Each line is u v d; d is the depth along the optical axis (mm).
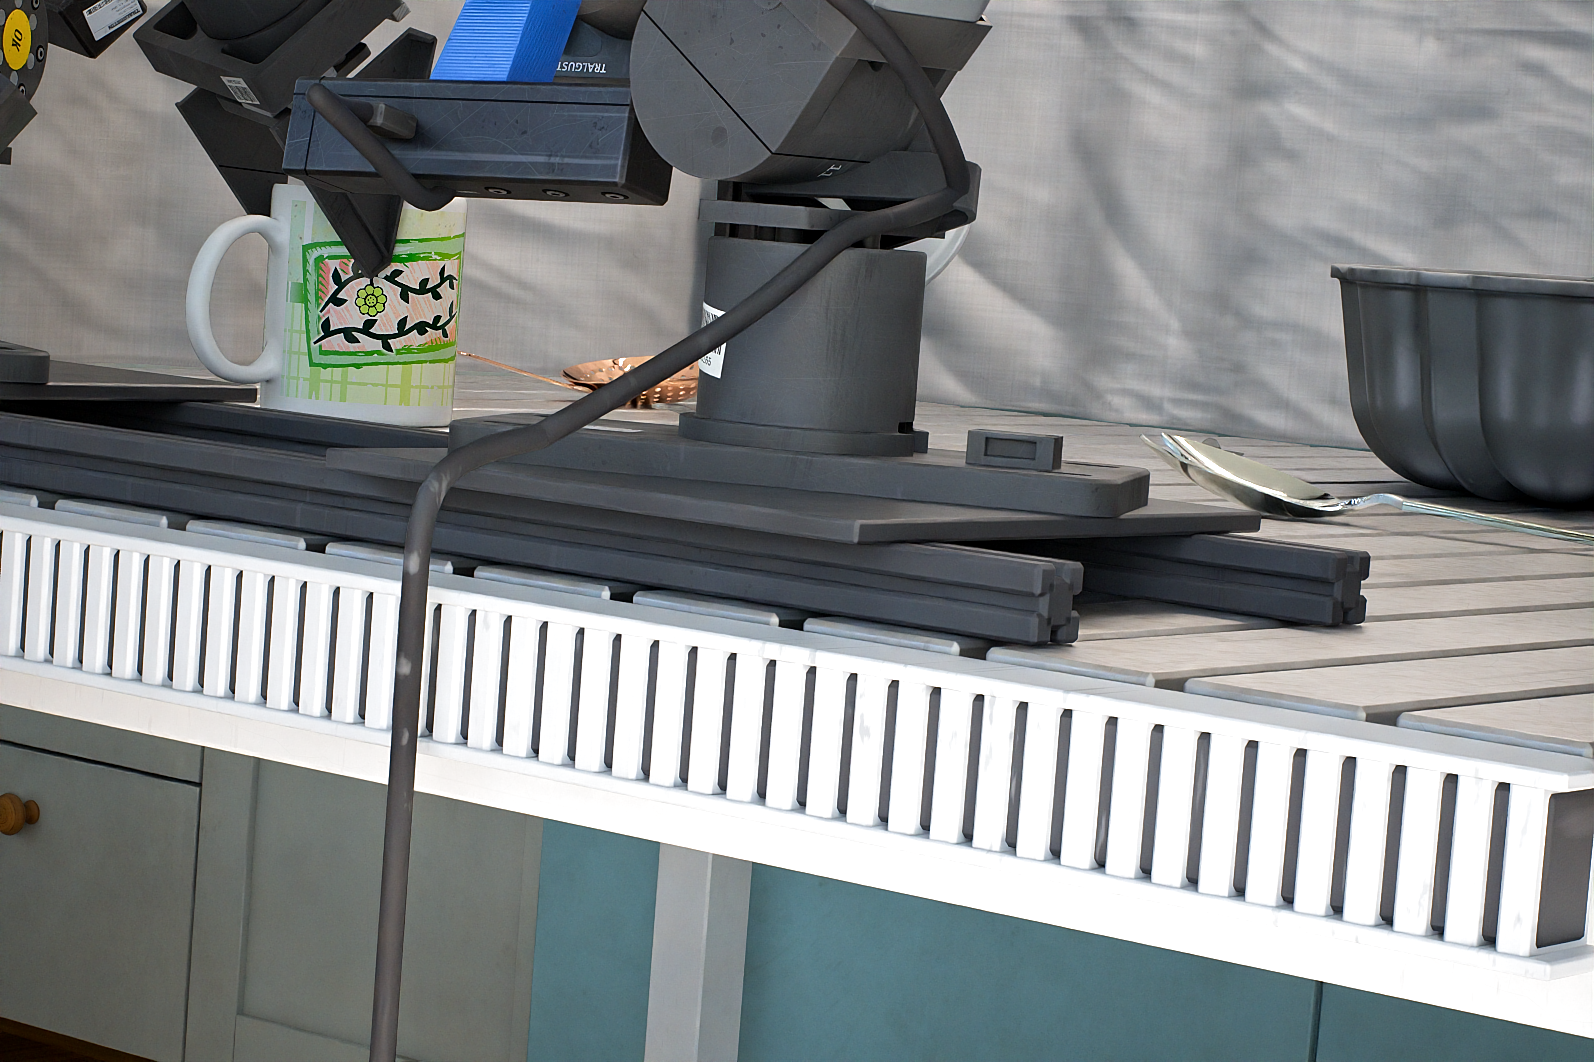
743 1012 2494
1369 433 1740
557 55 1163
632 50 1096
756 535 1007
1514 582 1262
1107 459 1781
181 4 1612
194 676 1081
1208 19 2117
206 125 1631
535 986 2606
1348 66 2051
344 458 1079
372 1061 997
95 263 1940
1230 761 869
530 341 2183
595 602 1012
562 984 2591
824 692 941
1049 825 903
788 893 2470
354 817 2992
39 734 3206
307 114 1172
